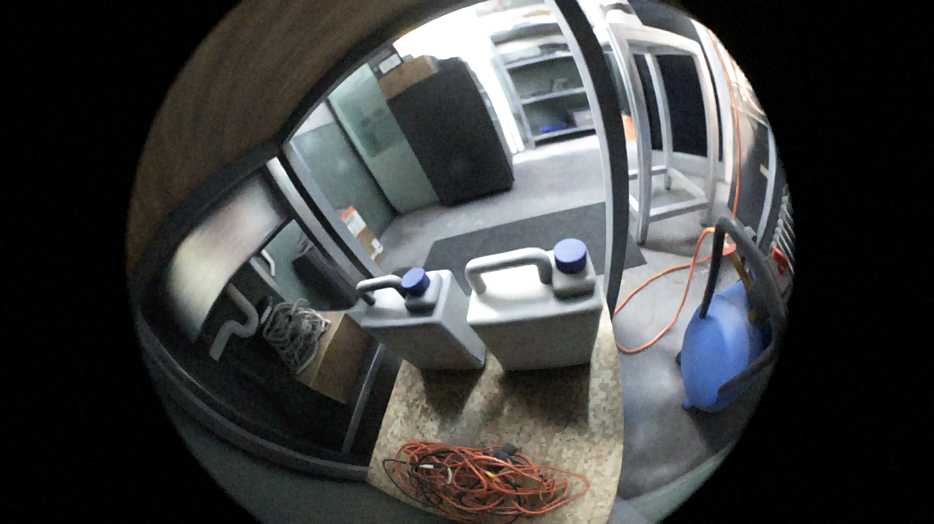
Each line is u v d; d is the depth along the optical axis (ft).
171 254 0.333
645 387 1.038
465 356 1.250
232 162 0.647
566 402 0.980
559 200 3.563
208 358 0.974
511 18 3.752
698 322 0.645
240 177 0.737
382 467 0.956
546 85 5.600
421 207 6.263
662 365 1.063
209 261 0.660
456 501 0.655
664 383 0.938
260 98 0.433
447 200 5.094
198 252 0.572
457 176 4.616
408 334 1.131
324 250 1.564
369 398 2.098
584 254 0.725
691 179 2.184
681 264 1.543
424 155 4.389
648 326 1.401
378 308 1.260
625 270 1.971
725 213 1.325
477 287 0.979
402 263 4.216
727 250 0.446
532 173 4.906
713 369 0.369
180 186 0.257
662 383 0.952
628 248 2.131
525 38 4.447
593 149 4.684
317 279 3.443
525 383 1.204
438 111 3.658
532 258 0.807
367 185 5.748
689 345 0.690
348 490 0.612
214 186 0.548
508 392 1.204
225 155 0.527
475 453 0.832
